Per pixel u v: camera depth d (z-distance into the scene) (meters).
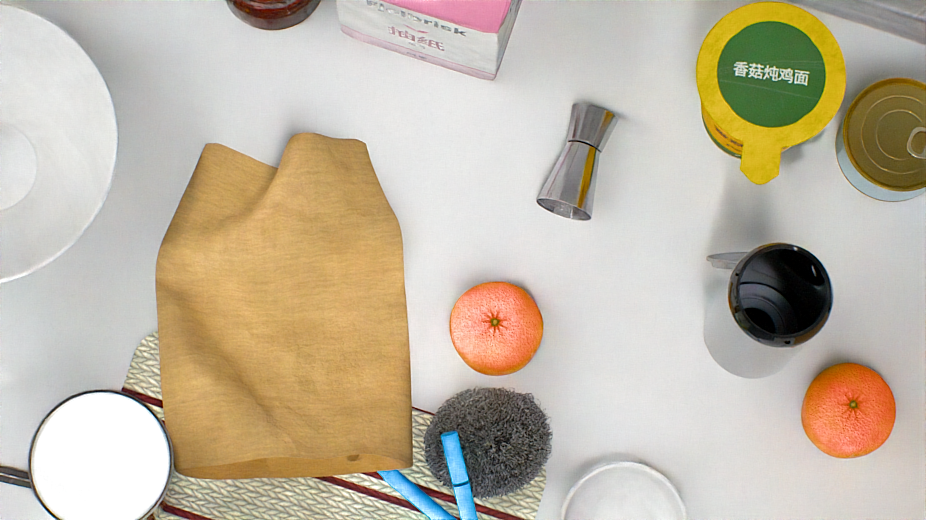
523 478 1.717
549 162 1.789
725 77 1.692
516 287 1.738
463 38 1.706
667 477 1.753
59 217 1.726
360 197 1.759
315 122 1.792
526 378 1.763
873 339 1.771
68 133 1.749
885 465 1.756
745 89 1.690
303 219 1.743
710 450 1.757
